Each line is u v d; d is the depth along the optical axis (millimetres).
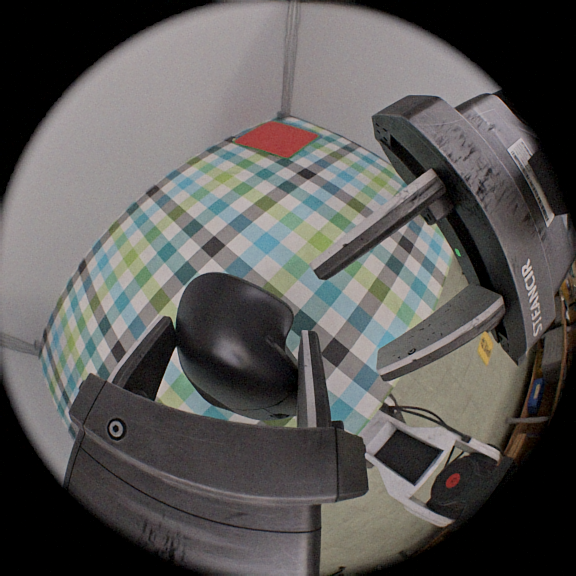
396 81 282
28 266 194
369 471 801
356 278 413
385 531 522
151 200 468
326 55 312
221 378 87
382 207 59
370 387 342
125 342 342
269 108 583
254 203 466
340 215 466
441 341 57
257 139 563
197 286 103
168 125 370
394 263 431
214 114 453
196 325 90
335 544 511
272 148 544
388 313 392
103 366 316
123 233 430
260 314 108
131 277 391
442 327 63
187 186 485
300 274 410
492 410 860
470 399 929
